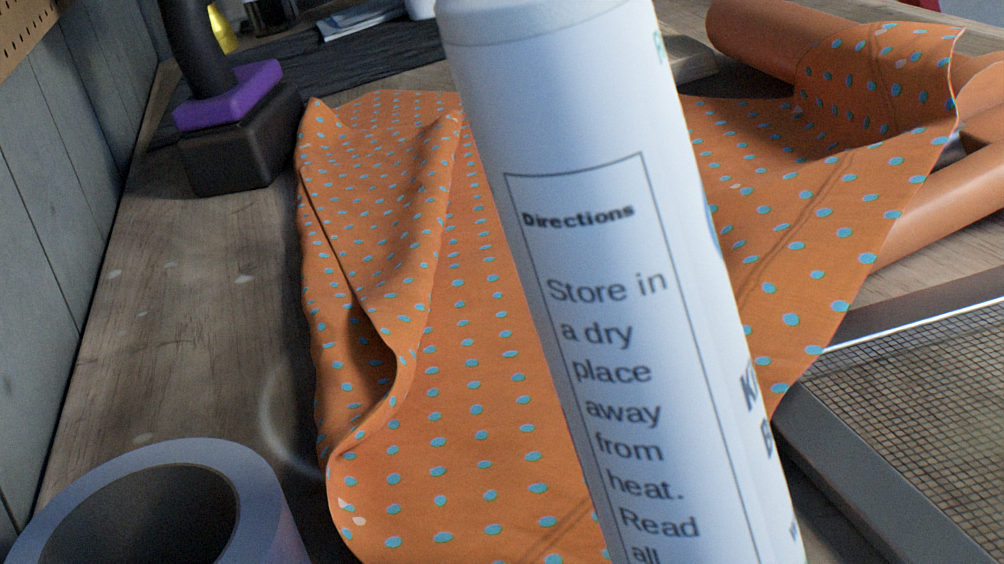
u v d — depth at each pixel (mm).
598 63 228
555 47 228
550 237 245
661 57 236
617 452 258
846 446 332
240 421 497
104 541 402
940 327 374
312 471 439
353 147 797
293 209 735
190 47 794
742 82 656
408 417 447
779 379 368
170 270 712
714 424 247
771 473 256
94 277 759
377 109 873
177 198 854
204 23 796
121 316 669
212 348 580
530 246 252
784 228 436
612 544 277
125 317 665
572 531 351
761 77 652
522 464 392
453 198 645
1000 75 441
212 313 623
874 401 360
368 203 677
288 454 457
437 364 477
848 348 377
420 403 453
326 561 385
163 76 1351
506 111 240
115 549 404
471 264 549
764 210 456
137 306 675
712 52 680
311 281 588
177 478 400
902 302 387
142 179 943
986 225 429
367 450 435
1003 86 442
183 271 702
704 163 566
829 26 552
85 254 757
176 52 803
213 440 405
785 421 352
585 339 250
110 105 1040
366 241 621
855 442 332
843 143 516
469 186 653
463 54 244
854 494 313
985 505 306
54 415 579
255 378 530
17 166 671
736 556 254
